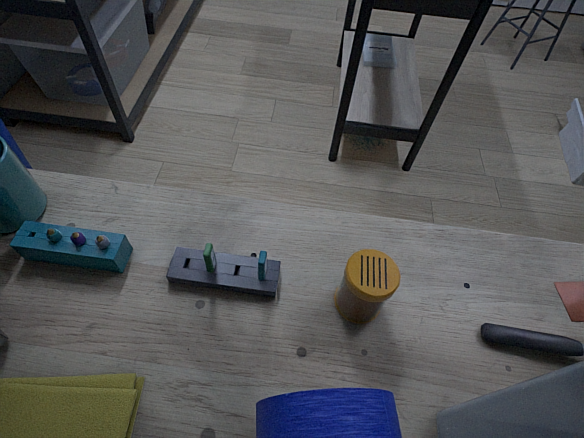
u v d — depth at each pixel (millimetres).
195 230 477
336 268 457
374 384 383
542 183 1731
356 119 1587
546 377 396
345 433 254
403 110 1638
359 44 1264
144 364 382
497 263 473
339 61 2147
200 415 359
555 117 2013
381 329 416
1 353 381
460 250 481
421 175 1721
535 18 2629
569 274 470
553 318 435
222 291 432
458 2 1128
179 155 1712
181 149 1734
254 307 423
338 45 2307
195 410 361
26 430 336
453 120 1956
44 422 339
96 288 426
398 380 386
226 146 1761
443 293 445
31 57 1891
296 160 1733
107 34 1507
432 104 1430
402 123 1588
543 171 1776
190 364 385
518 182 1727
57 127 1772
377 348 404
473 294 447
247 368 385
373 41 1896
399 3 1151
